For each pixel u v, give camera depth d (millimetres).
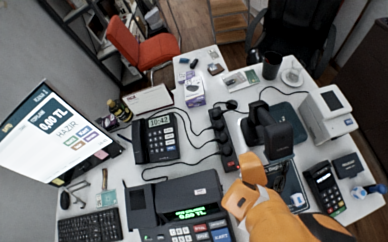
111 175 589
